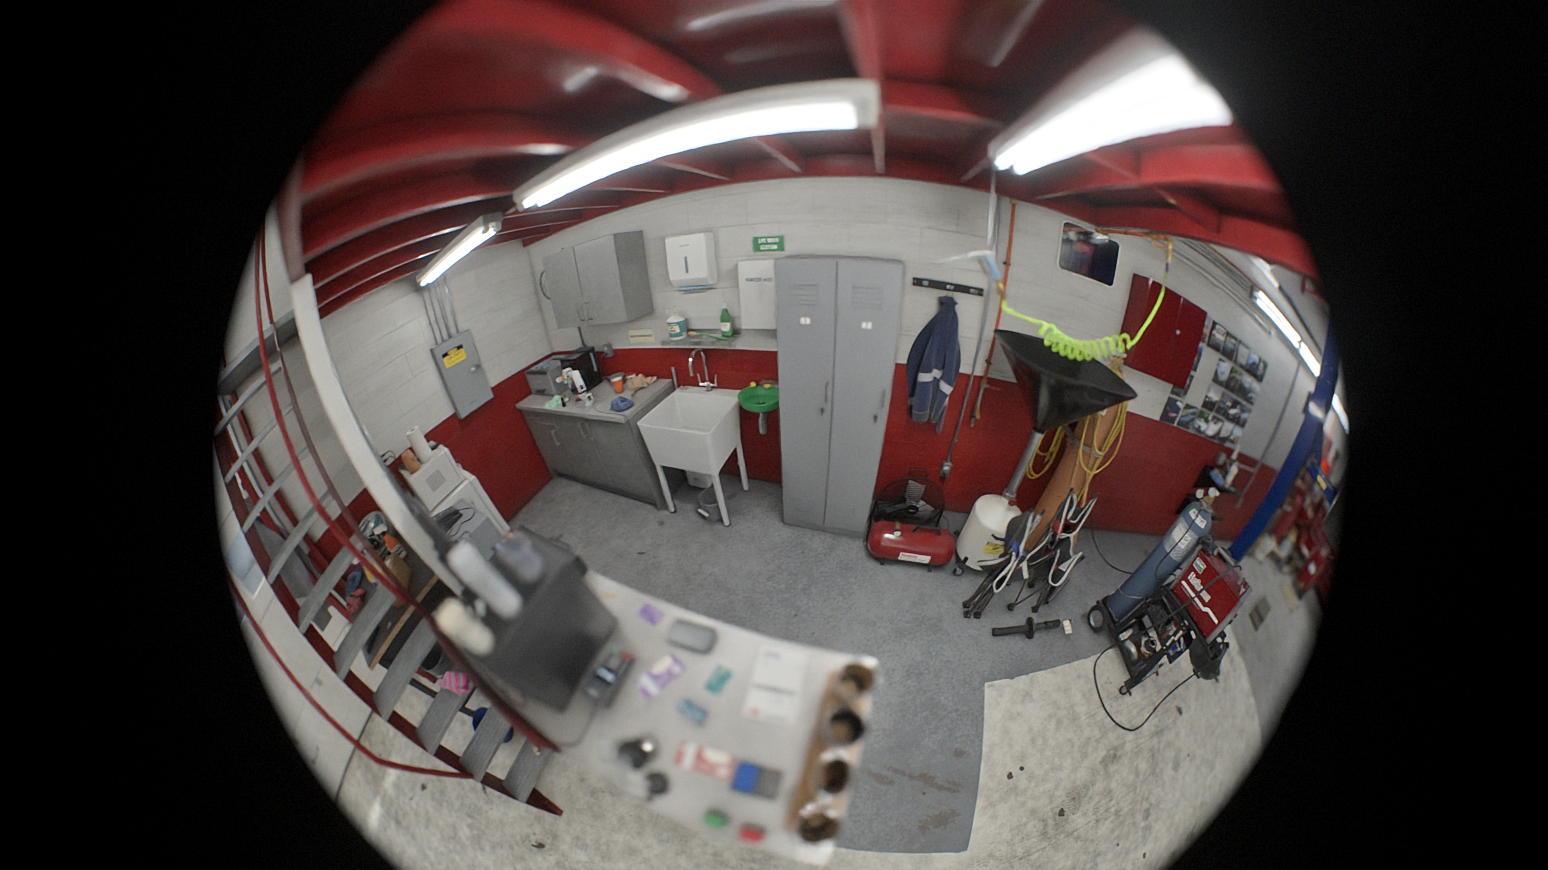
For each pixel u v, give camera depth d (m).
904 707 1.312
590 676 0.705
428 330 1.388
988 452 2.040
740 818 0.458
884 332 1.407
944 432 2.069
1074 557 1.321
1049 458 1.891
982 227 1.279
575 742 0.567
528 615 0.567
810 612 1.836
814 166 1.306
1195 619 0.616
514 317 2.148
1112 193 0.646
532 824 0.597
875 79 0.370
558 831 0.623
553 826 0.637
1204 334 0.854
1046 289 1.326
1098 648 1.258
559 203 1.209
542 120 0.412
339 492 0.792
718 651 0.852
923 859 0.604
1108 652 1.205
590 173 0.657
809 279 1.361
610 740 0.595
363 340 0.868
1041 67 0.196
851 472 1.936
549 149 0.500
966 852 0.571
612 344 2.430
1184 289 0.825
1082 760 0.739
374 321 0.918
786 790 0.524
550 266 1.790
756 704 0.720
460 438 1.850
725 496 2.691
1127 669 0.980
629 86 0.425
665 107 0.600
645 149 0.592
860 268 1.267
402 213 0.336
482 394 1.939
